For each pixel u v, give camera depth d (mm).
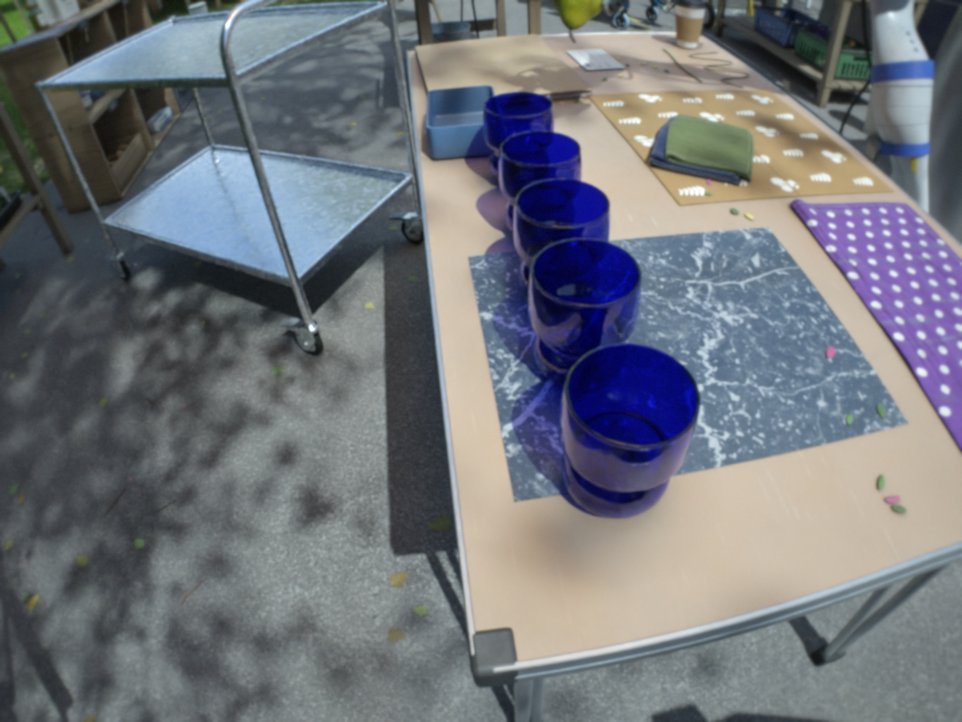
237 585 1088
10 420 1447
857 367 459
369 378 1454
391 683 942
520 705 664
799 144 757
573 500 403
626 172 711
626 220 635
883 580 340
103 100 2198
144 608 1051
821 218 613
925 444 396
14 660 954
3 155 3198
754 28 3057
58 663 955
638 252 591
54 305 1825
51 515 1214
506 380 484
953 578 923
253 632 1017
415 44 3425
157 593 1075
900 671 825
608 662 342
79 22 1895
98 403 1467
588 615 344
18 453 1357
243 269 1419
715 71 980
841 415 426
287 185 1707
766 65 2960
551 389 474
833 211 625
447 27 2847
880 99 704
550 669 337
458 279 582
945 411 411
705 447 421
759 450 414
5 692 907
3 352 1674
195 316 1688
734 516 380
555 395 469
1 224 1679
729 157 701
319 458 1296
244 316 1665
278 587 1083
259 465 1292
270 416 1392
